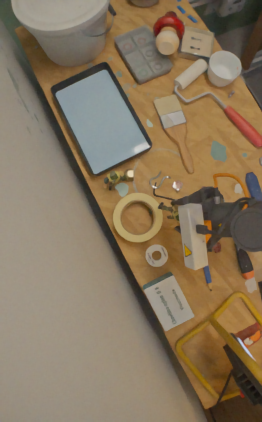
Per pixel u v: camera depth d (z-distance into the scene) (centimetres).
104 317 33.8
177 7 75.9
